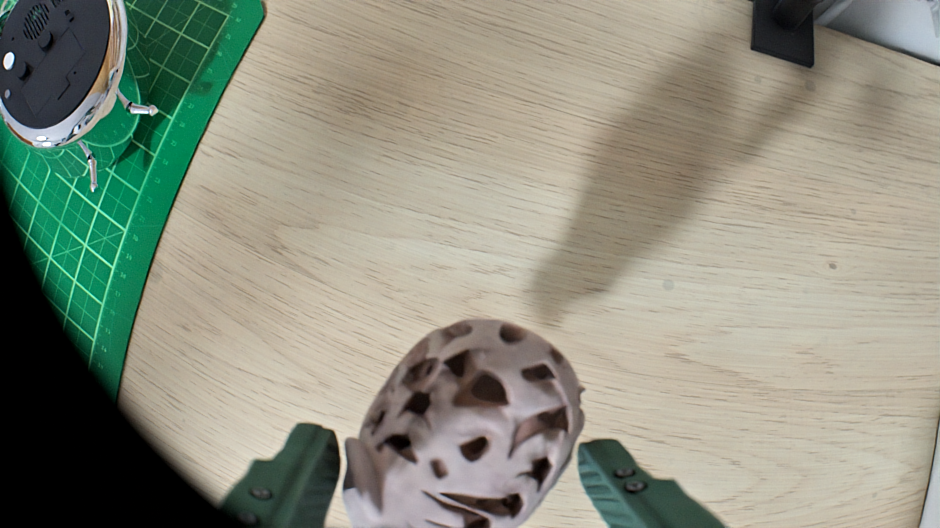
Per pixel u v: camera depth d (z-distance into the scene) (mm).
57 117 177
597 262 298
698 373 273
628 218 318
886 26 466
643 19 400
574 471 224
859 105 410
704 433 251
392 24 344
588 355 266
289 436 95
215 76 283
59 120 177
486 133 323
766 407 267
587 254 299
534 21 375
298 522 59
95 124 195
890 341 306
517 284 279
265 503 57
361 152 294
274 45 310
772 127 379
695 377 271
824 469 246
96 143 199
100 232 201
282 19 321
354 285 251
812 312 309
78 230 193
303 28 323
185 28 291
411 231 278
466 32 356
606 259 300
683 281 304
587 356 265
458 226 288
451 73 338
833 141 386
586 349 267
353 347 231
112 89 207
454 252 279
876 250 344
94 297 177
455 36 353
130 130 227
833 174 370
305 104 297
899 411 277
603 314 281
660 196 331
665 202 329
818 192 359
